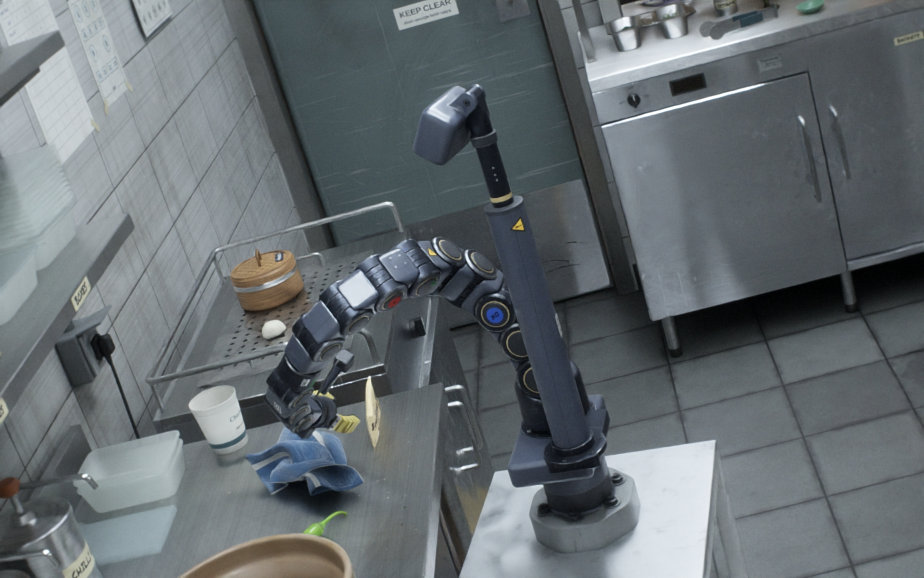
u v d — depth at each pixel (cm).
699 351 422.4
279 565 187.3
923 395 361.2
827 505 330.1
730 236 400.6
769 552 320.3
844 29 375.5
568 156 464.0
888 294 419.0
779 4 401.5
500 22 447.1
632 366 426.5
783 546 320.7
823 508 329.5
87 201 292.0
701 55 379.9
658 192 396.2
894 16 373.4
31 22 283.6
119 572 216.9
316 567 184.4
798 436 362.1
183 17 395.6
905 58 379.8
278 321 293.2
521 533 213.7
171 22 382.9
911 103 384.8
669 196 396.6
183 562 214.1
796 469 348.4
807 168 391.6
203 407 247.7
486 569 207.4
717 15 407.9
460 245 477.8
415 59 453.1
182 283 339.5
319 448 229.1
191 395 279.0
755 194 395.3
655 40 403.1
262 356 267.3
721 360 413.0
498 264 480.0
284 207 457.5
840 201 397.2
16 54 210.4
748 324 428.9
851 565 306.2
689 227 400.0
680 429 383.8
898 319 402.9
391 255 186.6
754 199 395.9
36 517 202.2
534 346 185.9
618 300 473.4
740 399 388.8
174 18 386.6
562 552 205.2
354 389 268.2
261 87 452.7
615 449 384.4
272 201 444.2
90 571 204.7
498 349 465.9
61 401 255.3
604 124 390.1
